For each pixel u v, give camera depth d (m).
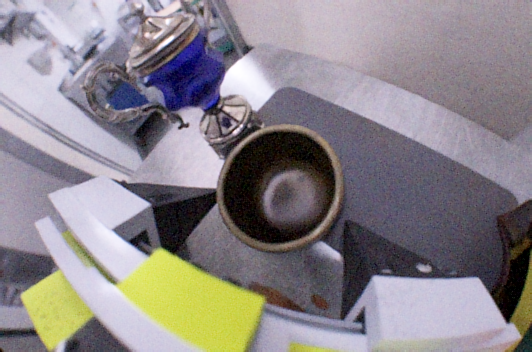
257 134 0.131
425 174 0.141
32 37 0.822
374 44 0.630
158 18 0.114
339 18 0.645
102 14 2.542
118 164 1.008
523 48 0.243
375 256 0.061
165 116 0.141
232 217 0.108
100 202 0.056
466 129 0.147
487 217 0.100
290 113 0.220
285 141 0.143
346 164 0.170
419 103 0.181
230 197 0.123
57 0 1.760
